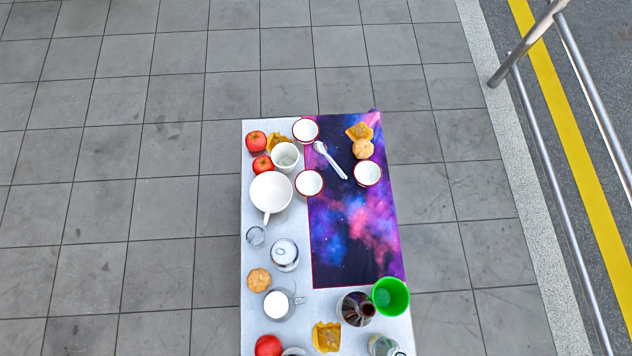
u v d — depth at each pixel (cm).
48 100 173.5
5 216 151.0
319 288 83.6
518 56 157.9
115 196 155.4
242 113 172.6
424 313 139.7
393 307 77.9
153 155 163.3
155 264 144.8
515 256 148.9
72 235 148.5
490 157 166.3
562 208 136.9
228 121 170.8
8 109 171.2
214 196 156.4
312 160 96.0
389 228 89.1
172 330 135.6
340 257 86.3
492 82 178.3
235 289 141.8
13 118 169.3
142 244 147.8
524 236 152.2
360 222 89.7
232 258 146.4
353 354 78.4
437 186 160.2
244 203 91.2
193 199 155.7
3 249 145.7
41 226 149.7
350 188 93.2
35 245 146.6
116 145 164.8
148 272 143.6
